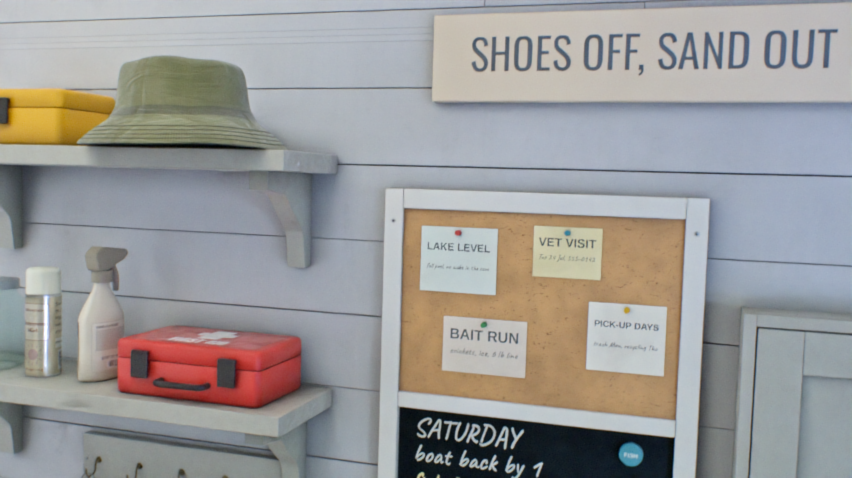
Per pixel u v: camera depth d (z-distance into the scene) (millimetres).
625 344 1236
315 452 1416
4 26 1560
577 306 1256
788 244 1180
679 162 1218
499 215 1284
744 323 1132
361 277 1374
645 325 1226
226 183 1439
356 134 1364
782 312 1154
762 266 1192
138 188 1492
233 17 1419
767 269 1190
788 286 1183
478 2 1293
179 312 1480
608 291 1241
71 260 1542
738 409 1151
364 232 1368
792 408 1119
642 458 1235
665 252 1214
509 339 1288
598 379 1252
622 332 1237
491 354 1297
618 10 1212
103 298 1401
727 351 1212
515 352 1286
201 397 1281
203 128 1159
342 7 1360
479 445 1319
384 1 1338
